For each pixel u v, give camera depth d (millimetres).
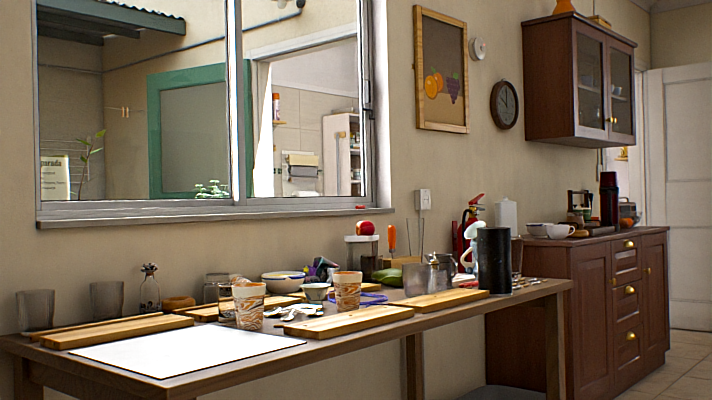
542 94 3453
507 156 3373
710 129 4832
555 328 2193
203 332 1446
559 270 2896
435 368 2832
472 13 3136
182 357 1212
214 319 1597
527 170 3544
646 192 5154
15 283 1524
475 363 3087
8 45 1523
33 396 1468
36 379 1431
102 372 1154
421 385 2606
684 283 4957
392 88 2643
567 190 3650
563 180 3903
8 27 1524
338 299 1684
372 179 2652
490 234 1890
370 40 2659
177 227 1861
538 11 3690
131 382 1090
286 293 1983
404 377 2661
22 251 1537
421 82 2759
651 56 5261
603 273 3173
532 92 3490
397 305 1685
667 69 5003
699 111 4877
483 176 3182
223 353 1236
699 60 5029
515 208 3122
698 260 4894
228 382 1110
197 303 1905
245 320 1474
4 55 1516
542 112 3454
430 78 2832
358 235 2280
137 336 1435
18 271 1529
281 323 1548
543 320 2949
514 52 3458
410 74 2739
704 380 3608
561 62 3381
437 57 2877
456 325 2967
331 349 1305
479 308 1748
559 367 2188
